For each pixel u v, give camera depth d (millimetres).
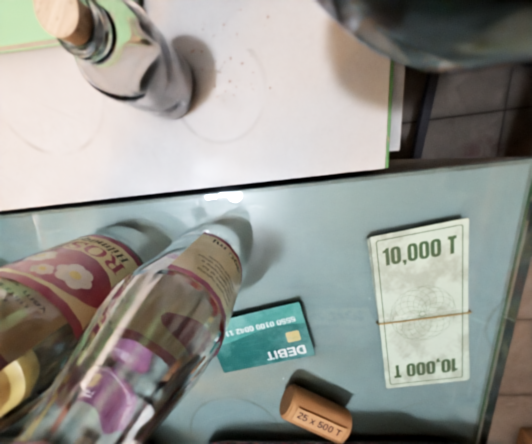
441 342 226
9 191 224
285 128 188
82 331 147
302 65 175
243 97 184
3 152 214
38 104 199
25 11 170
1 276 135
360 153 188
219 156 198
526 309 1149
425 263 205
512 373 1255
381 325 226
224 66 179
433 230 197
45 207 267
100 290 167
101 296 166
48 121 202
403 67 186
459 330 220
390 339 229
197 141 196
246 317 240
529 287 1117
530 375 1250
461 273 205
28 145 210
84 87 192
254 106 185
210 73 182
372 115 180
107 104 194
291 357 249
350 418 242
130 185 212
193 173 204
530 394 1282
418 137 802
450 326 220
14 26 174
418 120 800
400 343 230
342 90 177
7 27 174
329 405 243
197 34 175
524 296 1131
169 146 200
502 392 1294
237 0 167
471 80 909
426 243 200
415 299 215
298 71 176
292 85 179
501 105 923
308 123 185
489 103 925
